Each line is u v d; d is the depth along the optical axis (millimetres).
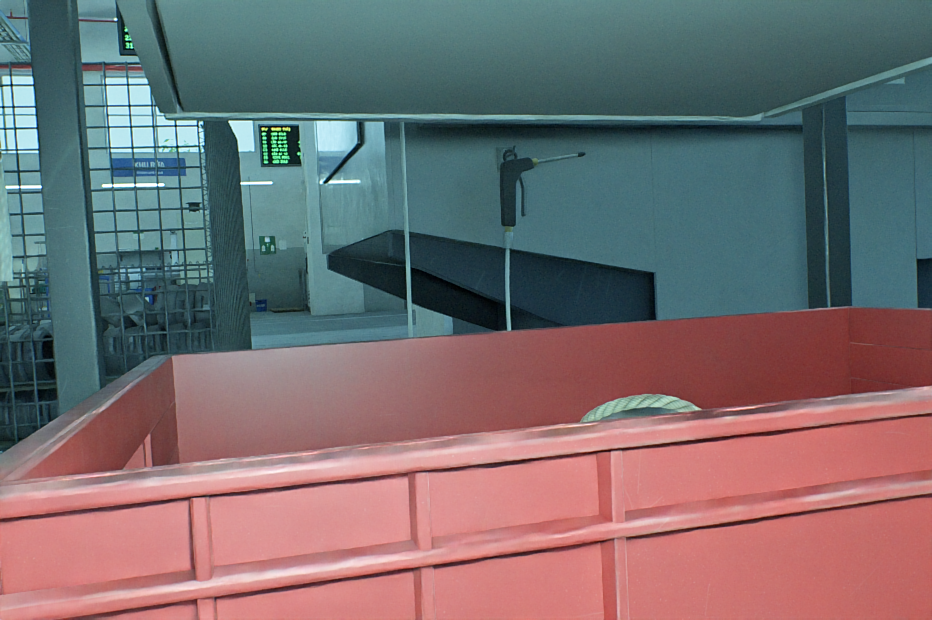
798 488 253
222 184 2271
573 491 237
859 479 259
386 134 1575
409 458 212
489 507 230
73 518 203
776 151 1833
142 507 207
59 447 248
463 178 1623
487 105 644
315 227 12874
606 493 232
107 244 16322
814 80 617
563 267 1724
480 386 637
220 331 1997
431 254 1639
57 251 578
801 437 256
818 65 570
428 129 1599
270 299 17281
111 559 205
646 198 1742
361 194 1871
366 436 615
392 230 1613
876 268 1924
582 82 583
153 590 197
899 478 258
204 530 200
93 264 594
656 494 244
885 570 266
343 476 208
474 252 1666
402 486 224
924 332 640
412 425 624
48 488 192
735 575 252
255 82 534
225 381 588
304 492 217
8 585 199
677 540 246
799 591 258
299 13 404
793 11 443
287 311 15683
